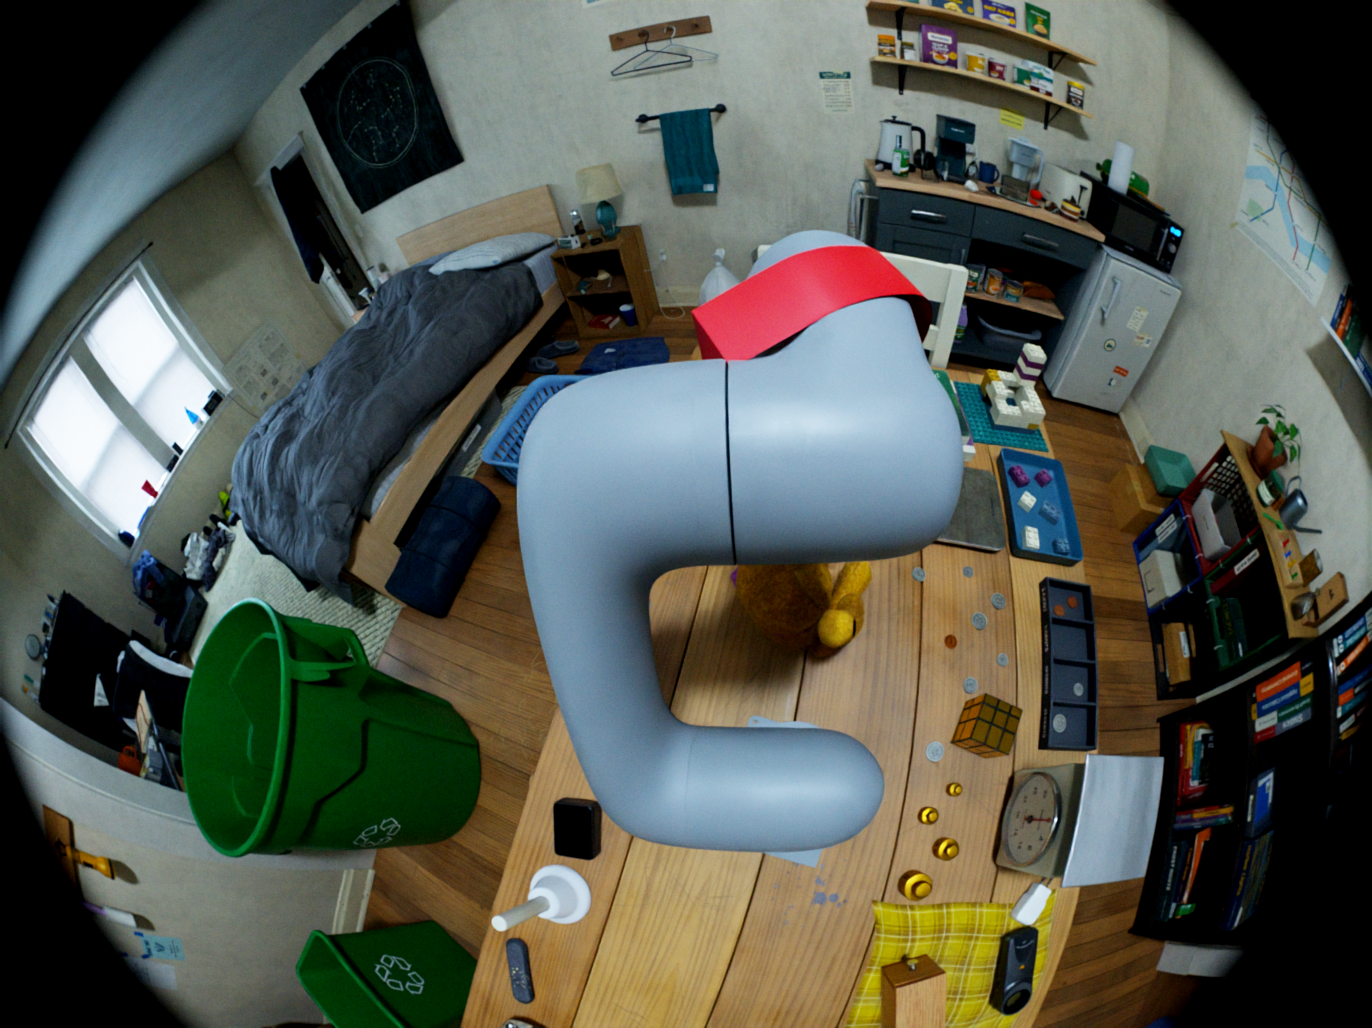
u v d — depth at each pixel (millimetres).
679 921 342
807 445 120
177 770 699
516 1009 270
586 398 139
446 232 2163
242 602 667
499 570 1549
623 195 1881
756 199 1753
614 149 1651
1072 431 1450
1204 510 702
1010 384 625
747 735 227
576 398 141
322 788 537
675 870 379
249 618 707
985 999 188
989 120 988
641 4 937
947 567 523
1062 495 527
